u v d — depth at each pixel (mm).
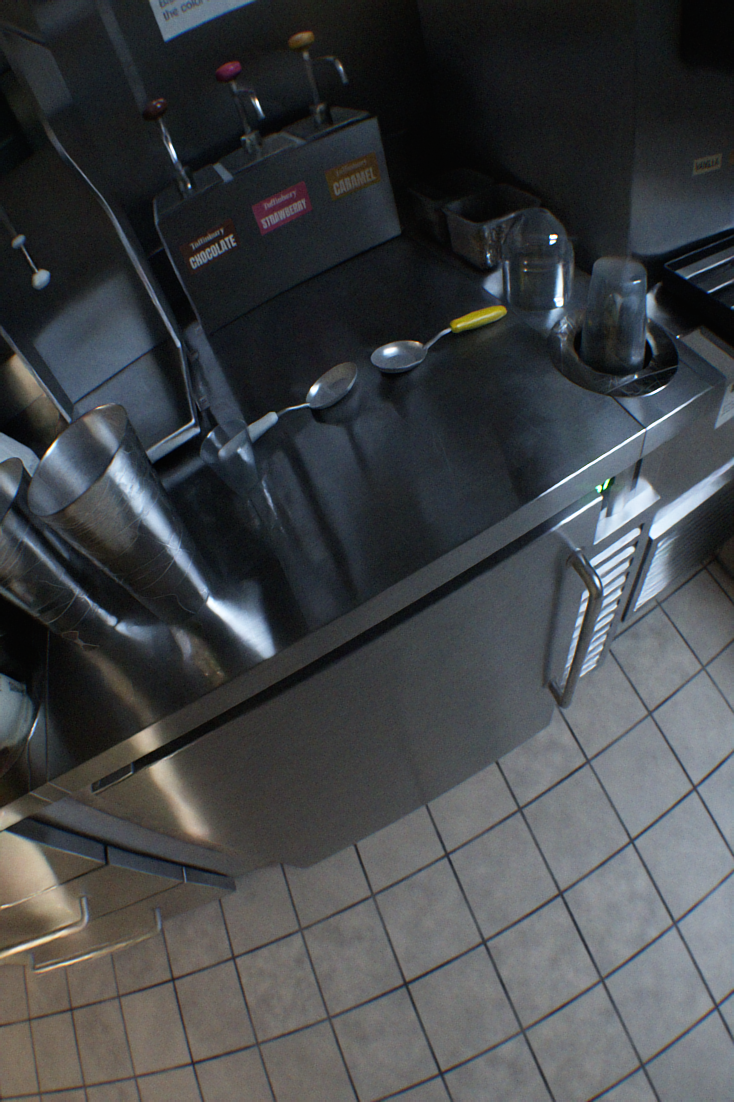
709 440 711
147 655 443
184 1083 887
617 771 1052
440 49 634
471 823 1095
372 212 715
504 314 560
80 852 590
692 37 328
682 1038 697
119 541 348
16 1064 943
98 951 840
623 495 599
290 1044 910
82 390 701
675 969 780
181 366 651
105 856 648
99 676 446
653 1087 664
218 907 1127
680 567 979
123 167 712
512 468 441
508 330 550
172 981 1040
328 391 568
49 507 352
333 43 701
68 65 556
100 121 642
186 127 713
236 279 705
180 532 409
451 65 635
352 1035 897
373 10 677
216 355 705
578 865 972
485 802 1112
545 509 434
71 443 371
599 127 453
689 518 823
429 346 558
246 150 644
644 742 1064
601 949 859
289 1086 854
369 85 776
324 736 559
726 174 482
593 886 937
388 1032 885
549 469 429
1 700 438
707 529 914
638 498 625
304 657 427
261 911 1101
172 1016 988
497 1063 793
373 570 424
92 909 763
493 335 552
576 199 560
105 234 572
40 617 401
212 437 593
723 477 817
